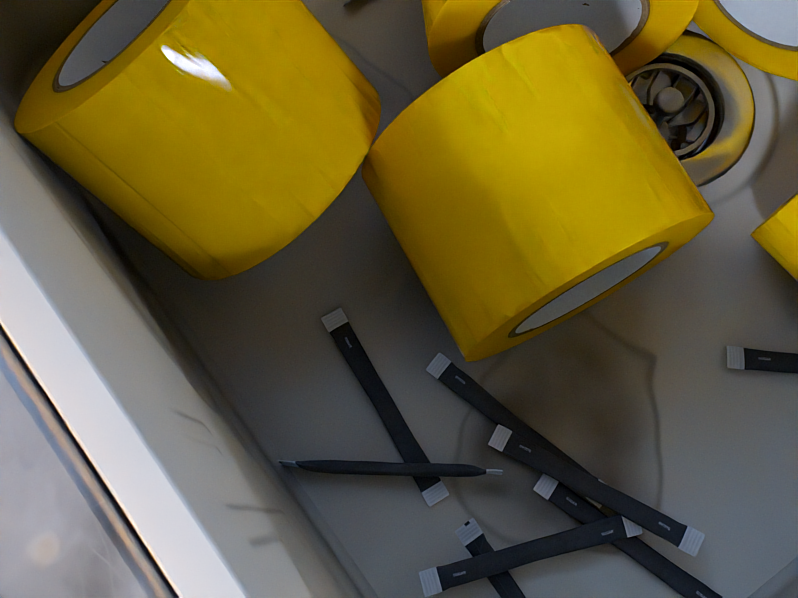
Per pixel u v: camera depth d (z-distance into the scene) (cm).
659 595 46.6
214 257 42.1
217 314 49.9
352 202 51.4
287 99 39.3
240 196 39.7
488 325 39.7
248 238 41.1
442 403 48.8
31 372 21.8
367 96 43.4
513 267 38.4
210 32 36.8
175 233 41.4
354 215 51.3
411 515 47.4
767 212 51.5
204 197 39.5
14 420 21.1
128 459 20.5
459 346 42.7
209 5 36.7
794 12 51.1
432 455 48.1
